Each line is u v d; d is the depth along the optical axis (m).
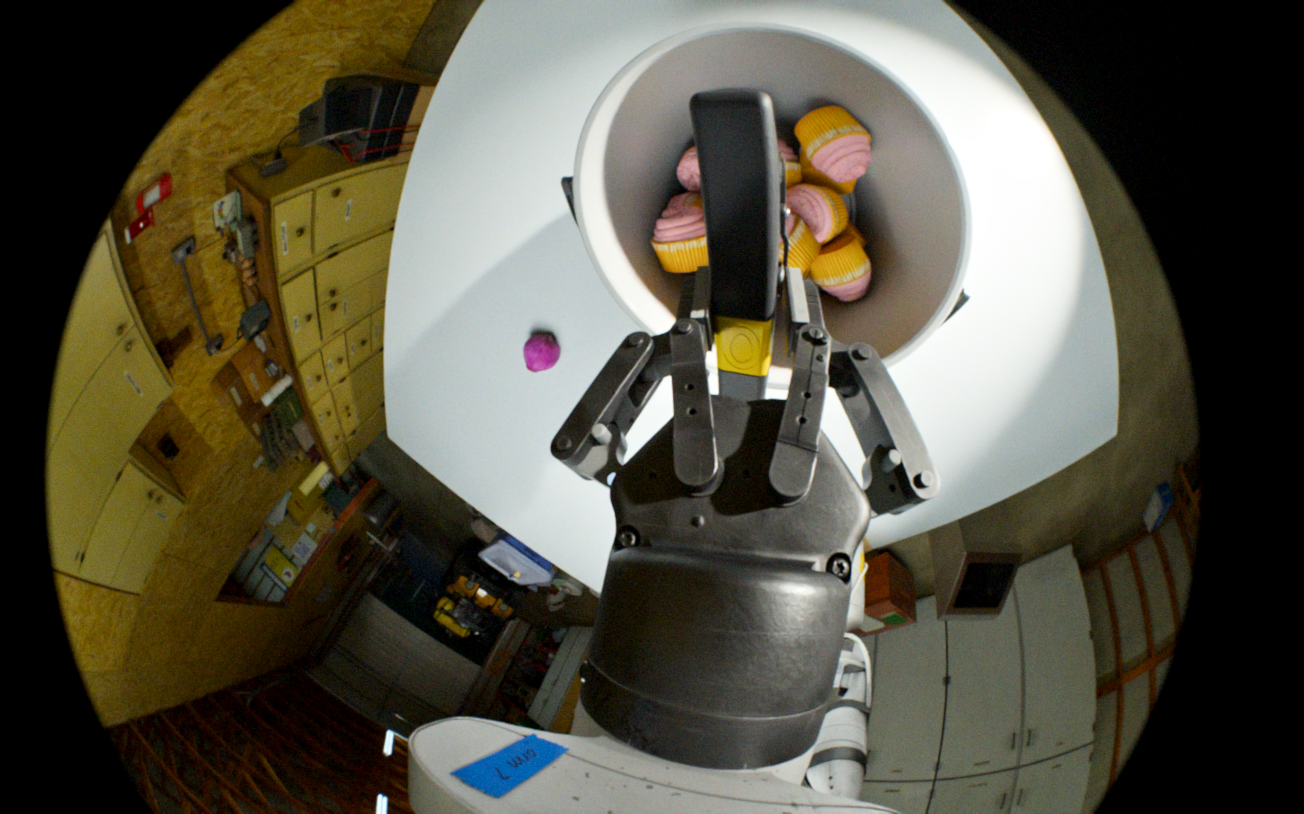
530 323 0.568
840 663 0.459
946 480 0.439
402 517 5.883
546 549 1.357
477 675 7.291
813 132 0.129
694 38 0.070
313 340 1.081
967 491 0.425
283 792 0.996
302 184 0.447
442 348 0.699
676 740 0.054
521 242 0.447
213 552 1.267
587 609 4.987
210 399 0.863
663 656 0.062
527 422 0.787
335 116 0.277
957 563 0.867
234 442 1.240
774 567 0.064
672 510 0.097
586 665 0.082
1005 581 0.750
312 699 3.534
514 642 8.353
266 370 1.122
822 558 0.080
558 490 0.964
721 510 0.093
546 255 0.455
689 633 0.061
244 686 1.959
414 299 0.607
